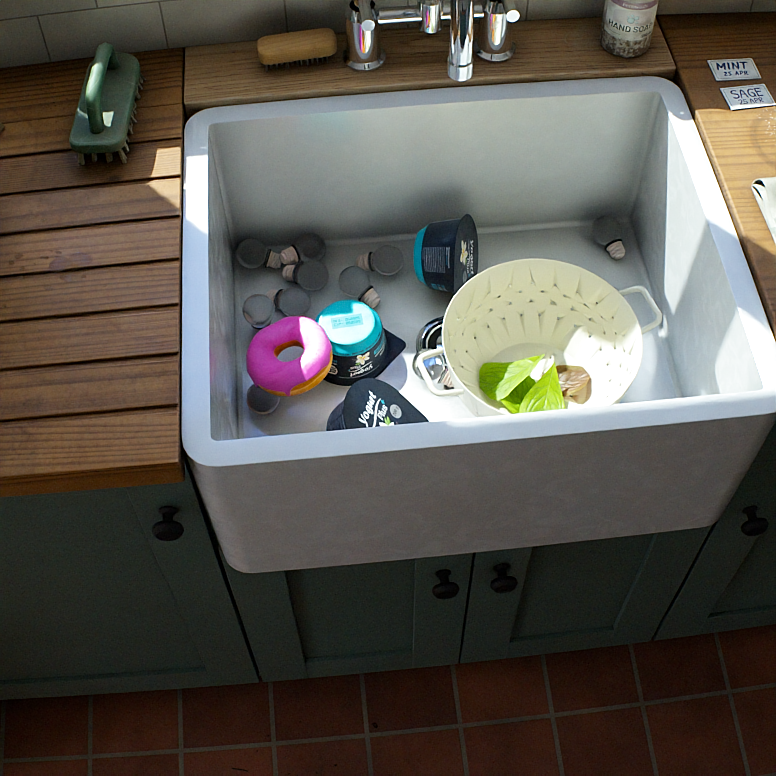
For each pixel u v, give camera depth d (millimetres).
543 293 1377
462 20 1030
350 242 1495
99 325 1129
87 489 1067
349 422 1195
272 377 1290
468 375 1349
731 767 1734
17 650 1521
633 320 1294
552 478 1135
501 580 1373
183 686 1671
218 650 1554
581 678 1828
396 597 1471
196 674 1631
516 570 1416
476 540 1244
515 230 1503
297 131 1328
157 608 1433
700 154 1262
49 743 1779
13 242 1195
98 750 1773
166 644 1541
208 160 1278
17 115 1308
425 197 1443
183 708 1813
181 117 1296
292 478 1081
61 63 1359
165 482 1069
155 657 1580
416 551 1253
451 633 1581
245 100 1317
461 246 1388
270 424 1342
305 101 1319
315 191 1415
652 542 1397
